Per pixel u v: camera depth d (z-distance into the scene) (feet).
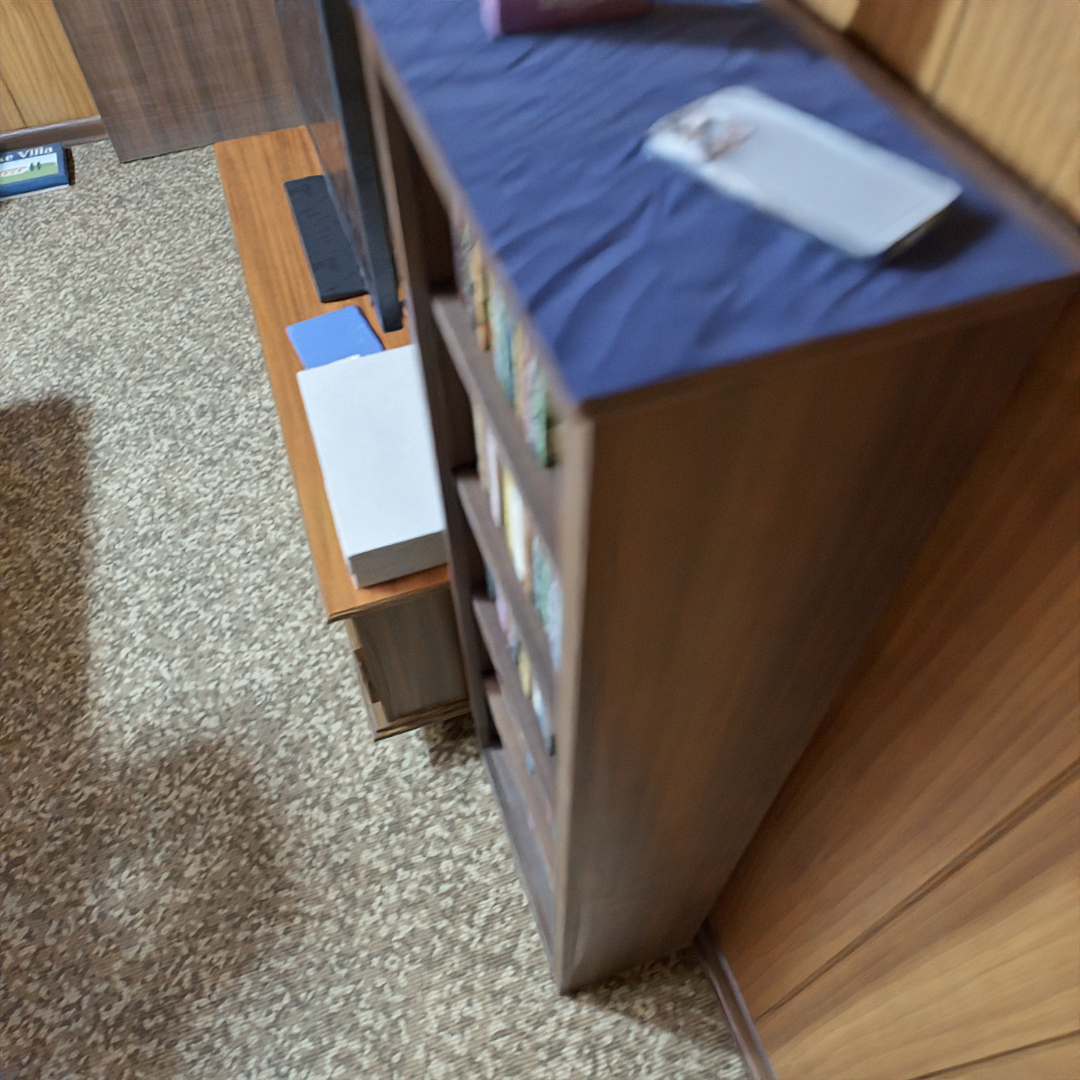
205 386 8.334
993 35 1.555
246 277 6.142
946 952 2.602
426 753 6.096
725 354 1.224
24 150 10.624
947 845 2.434
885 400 1.491
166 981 5.261
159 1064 5.004
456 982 5.231
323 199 6.565
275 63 10.432
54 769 6.072
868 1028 3.317
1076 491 1.660
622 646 1.881
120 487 7.597
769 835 3.764
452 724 6.223
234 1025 5.115
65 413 8.149
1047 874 2.055
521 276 1.336
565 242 1.386
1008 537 1.869
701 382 1.243
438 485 3.641
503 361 2.483
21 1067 5.006
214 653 6.599
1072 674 1.801
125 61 9.850
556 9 1.797
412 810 5.858
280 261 6.237
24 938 5.419
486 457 3.364
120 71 9.907
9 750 6.161
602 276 1.333
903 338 1.323
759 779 3.025
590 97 1.657
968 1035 2.614
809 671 2.375
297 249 6.319
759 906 4.160
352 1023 5.111
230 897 5.544
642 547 1.596
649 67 1.723
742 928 4.525
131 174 10.557
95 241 9.755
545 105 1.642
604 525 1.500
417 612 4.789
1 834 5.808
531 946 5.343
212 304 9.063
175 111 10.432
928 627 2.236
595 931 4.074
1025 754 2.011
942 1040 2.779
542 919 5.171
